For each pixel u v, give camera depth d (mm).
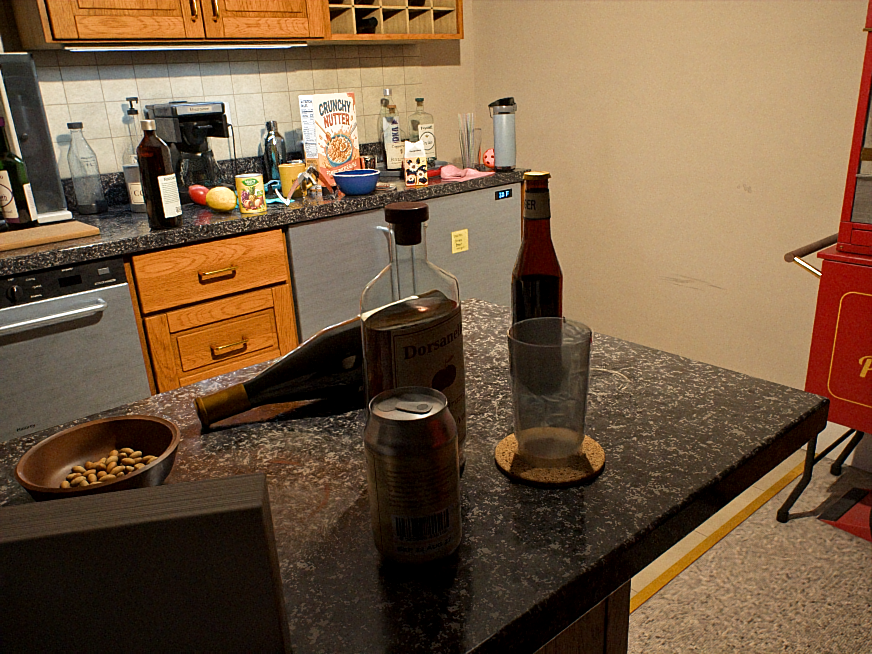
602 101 2668
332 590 492
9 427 1685
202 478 643
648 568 1862
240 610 393
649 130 2548
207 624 392
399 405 491
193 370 1965
